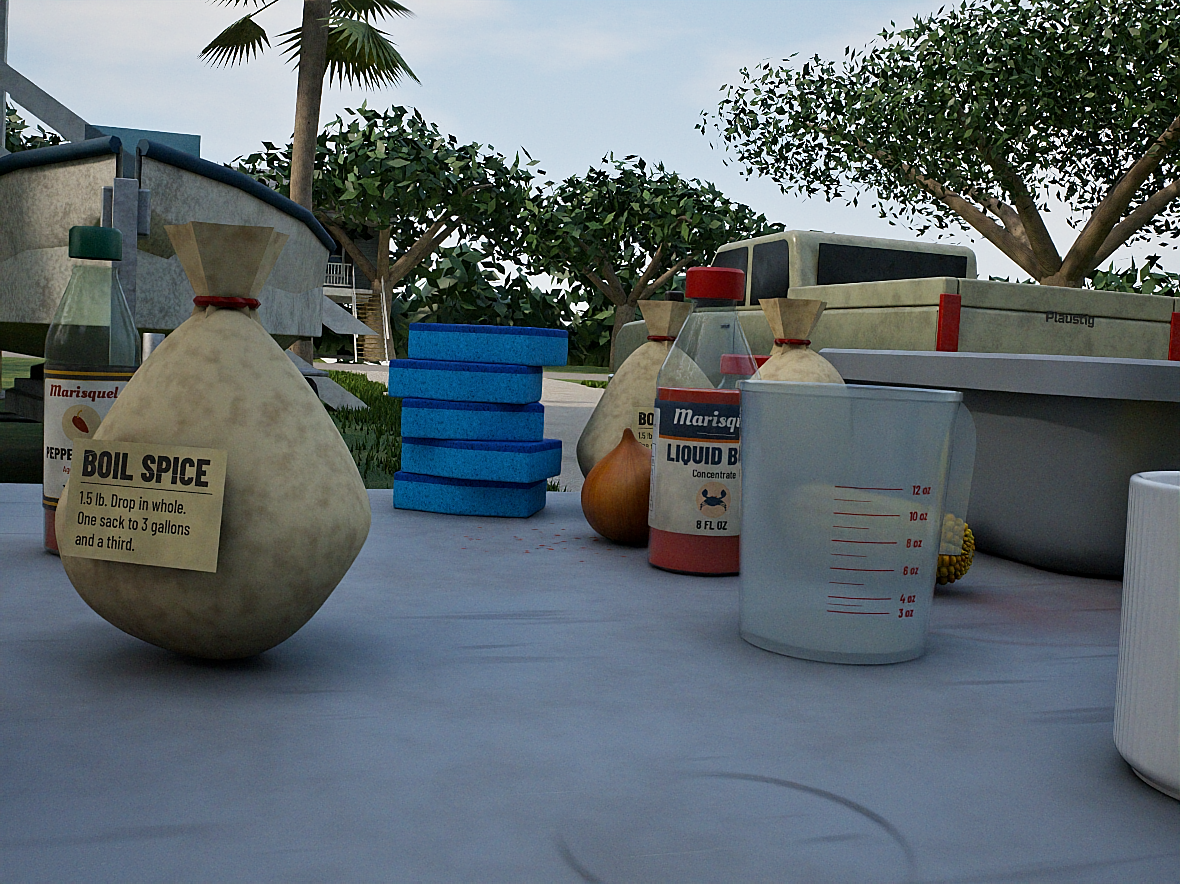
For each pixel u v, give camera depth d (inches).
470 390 30.21
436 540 26.72
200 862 9.84
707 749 13.38
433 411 30.34
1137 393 23.37
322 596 15.48
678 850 10.59
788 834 11.06
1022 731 14.54
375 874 9.81
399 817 11.03
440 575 22.72
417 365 30.53
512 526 29.36
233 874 9.65
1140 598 12.66
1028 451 25.96
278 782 11.74
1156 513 12.38
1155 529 12.39
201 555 14.24
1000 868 10.47
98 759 12.07
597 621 19.50
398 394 30.75
